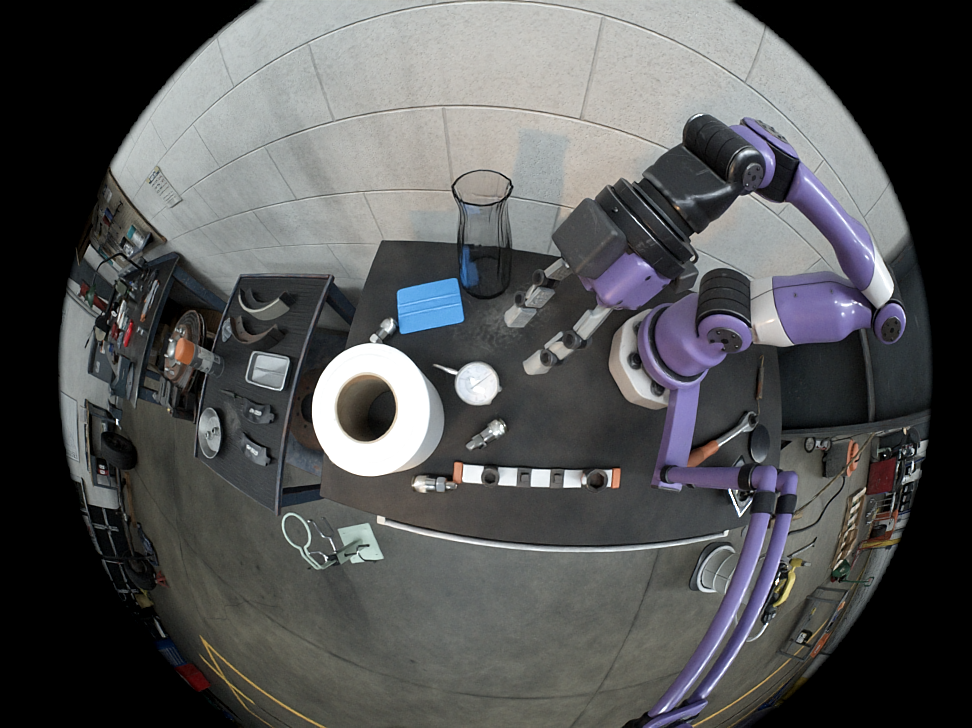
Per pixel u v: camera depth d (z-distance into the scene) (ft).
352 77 0.755
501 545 1.525
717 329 0.772
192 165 0.862
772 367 1.504
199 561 3.361
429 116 1.089
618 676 3.214
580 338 0.664
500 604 3.860
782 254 1.203
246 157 1.102
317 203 1.779
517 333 1.516
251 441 1.877
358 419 1.265
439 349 1.491
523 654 3.538
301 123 0.986
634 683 3.075
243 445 1.860
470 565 4.050
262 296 2.268
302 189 1.597
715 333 0.794
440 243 1.651
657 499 1.311
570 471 1.329
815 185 0.204
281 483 1.847
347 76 0.739
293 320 2.199
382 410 1.412
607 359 1.491
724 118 0.621
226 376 2.061
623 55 0.552
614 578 3.958
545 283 0.731
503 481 1.316
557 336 0.703
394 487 1.321
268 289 2.286
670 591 3.804
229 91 0.420
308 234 2.191
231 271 2.922
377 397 1.427
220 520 3.860
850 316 0.318
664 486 1.049
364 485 1.317
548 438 1.392
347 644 3.401
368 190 1.676
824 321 0.418
